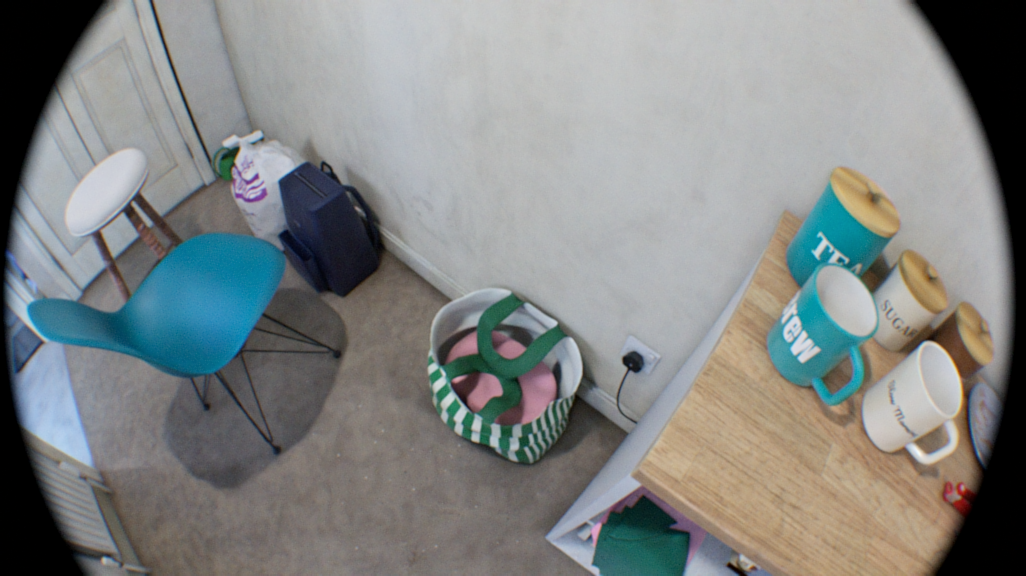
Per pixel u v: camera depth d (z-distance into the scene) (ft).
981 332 0.963
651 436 1.516
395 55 2.891
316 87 4.017
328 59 3.512
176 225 5.561
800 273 1.400
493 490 3.772
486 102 2.652
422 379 4.373
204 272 3.166
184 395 4.048
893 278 1.180
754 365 1.239
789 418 1.135
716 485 1.030
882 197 1.141
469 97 2.720
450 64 2.613
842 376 1.214
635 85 1.898
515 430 3.256
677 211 2.231
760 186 1.779
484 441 3.524
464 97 2.750
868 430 1.074
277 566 3.171
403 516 3.587
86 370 4.034
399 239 4.997
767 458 1.067
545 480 3.839
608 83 1.992
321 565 3.242
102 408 3.781
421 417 4.145
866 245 1.117
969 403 1.061
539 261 3.416
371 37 2.914
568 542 3.257
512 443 3.488
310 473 3.739
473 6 2.155
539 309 3.878
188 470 3.570
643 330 3.076
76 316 1.950
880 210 1.094
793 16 1.158
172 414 3.899
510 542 3.500
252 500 3.508
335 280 4.644
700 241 2.246
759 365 1.239
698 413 1.151
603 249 2.837
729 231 2.067
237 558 3.144
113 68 3.558
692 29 1.503
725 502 1.001
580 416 4.206
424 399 4.252
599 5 1.703
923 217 1.211
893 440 0.979
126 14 3.208
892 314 1.188
